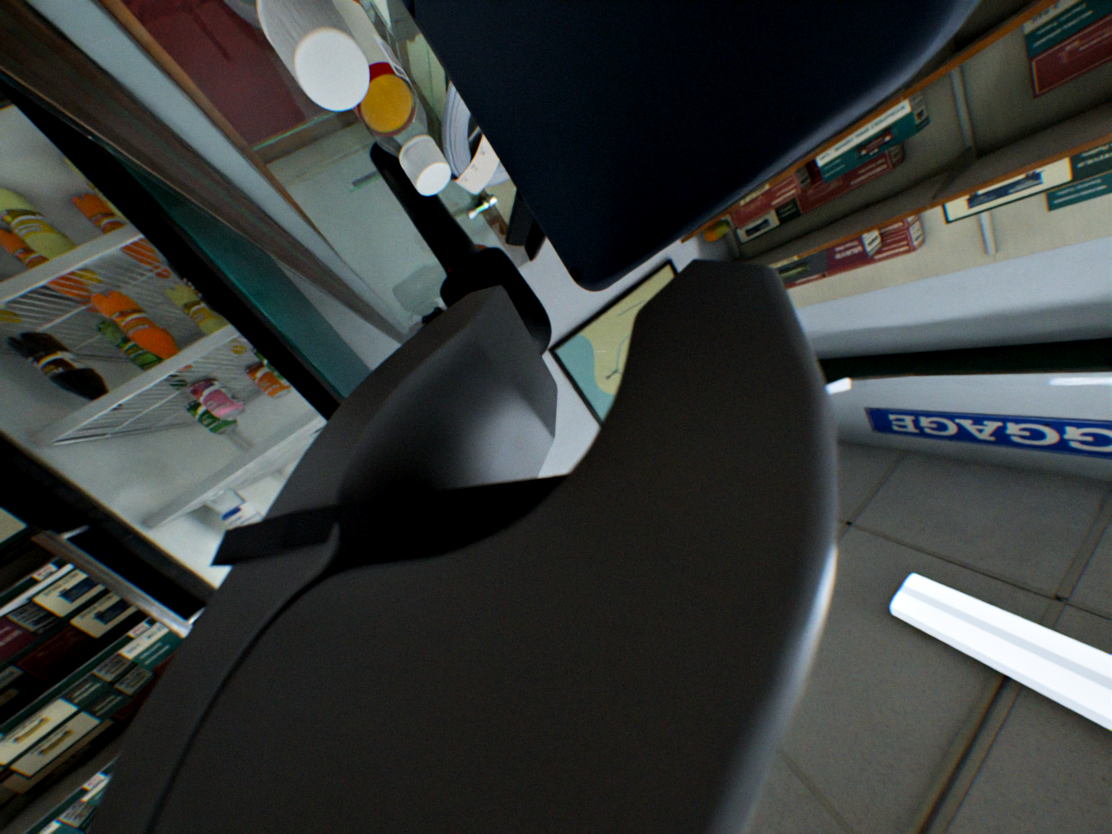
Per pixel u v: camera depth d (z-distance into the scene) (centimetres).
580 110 6.4
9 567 96.1
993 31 74.4
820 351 180.3
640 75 5.3
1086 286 98.8
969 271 116.1
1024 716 93.5
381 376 6.5
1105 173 80.4
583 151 6.9
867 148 102.4
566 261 9.5
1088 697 86.8
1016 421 132.1
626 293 159.7
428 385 6.5
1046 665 94.4
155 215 59.3
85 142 55.6
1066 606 104.7
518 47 6.5
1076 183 84.3
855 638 128.4
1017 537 124.3
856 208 128.7
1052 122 86.1
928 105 99.9
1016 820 82.6
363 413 5.7
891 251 121.7
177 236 60.5
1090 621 99.8
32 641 80.8
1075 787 81.6
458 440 7.6
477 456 8.4
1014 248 104.3
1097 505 118.7
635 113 5.8
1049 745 87.9
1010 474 141.6
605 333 158.9
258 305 70.7
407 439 6.2
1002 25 73.1
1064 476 130.5
